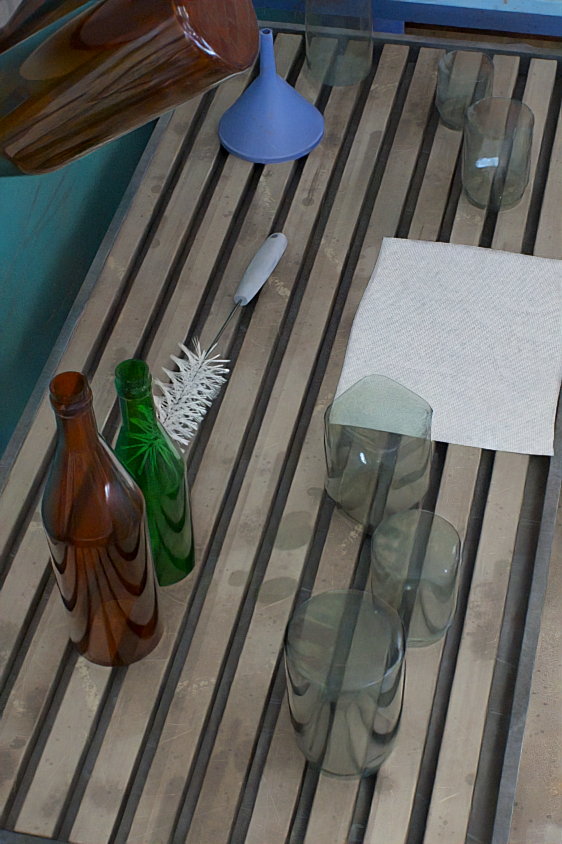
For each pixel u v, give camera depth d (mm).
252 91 1652
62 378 1458
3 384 1494
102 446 1418
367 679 1222
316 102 1738
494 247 1557
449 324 1485
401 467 1368
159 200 1637
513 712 1193
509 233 1570
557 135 1674
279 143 1654
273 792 1159
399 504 1340
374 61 1823
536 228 1613
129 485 1369
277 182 1639
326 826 1139
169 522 1354
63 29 1516
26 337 1537
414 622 1257
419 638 1246
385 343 1471
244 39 1818
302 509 1340
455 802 1148
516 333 1473
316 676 1226
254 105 1650
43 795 1165
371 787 1188
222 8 1947
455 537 1313
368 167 1650
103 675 1235
